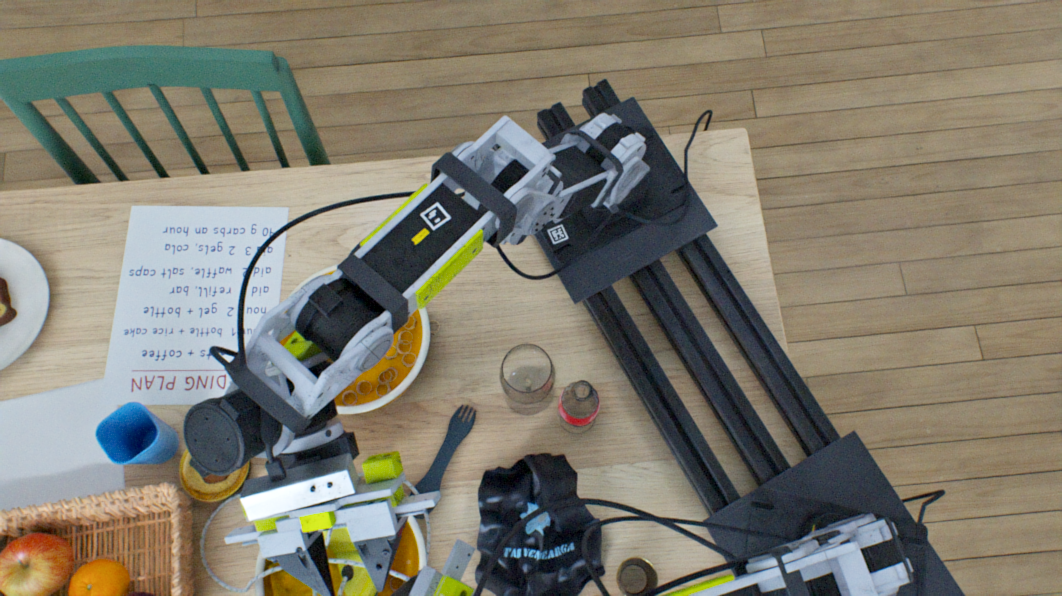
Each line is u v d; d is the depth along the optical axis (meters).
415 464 1.209
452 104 2.221
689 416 1.192
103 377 1.243
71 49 2.254
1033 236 2.127
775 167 2.176
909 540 1.141
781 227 2.128
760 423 1.190
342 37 2.275
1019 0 2.325
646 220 1.194
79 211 1.317
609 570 1.170
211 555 1.172
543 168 0.861
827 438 1.187
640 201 1.242
